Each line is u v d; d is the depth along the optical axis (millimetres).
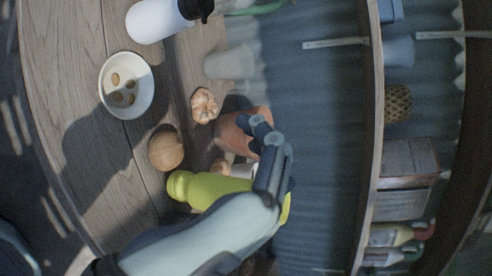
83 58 251
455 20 385
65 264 553
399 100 375
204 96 485
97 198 245
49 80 201
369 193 385
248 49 652
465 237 287
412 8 433
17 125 532
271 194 100
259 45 631
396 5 319
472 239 322
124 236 270
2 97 476
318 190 670
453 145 452
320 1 543
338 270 702
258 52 652
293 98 635
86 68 255
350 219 656
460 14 379
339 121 586
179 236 79
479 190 281
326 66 579
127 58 308
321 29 556
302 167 682
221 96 604
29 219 483
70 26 228
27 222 469
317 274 784
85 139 246
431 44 434
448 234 368
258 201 93
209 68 557
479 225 310
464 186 353
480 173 292
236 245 82
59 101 214
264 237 101
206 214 90
